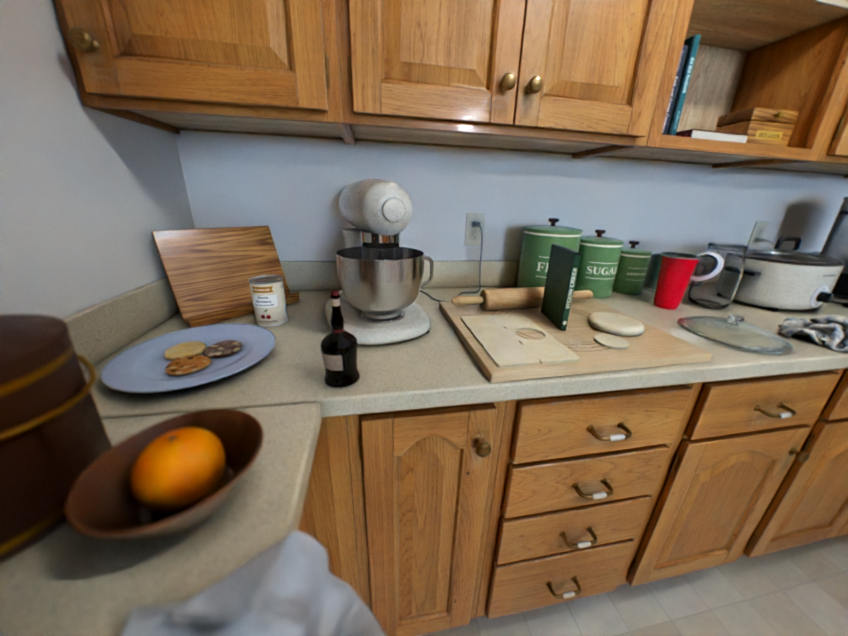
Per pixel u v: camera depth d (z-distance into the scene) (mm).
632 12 677
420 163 1003
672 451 774
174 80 576
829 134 893
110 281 635
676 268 939
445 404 551
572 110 723
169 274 749
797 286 958
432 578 743
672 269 946
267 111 635
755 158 1022
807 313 1002
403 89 648
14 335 281
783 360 684
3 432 250
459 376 580
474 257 1145
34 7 495
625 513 793
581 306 930
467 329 739
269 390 520
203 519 300
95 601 245
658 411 682
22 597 245
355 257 782
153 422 438
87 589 252
